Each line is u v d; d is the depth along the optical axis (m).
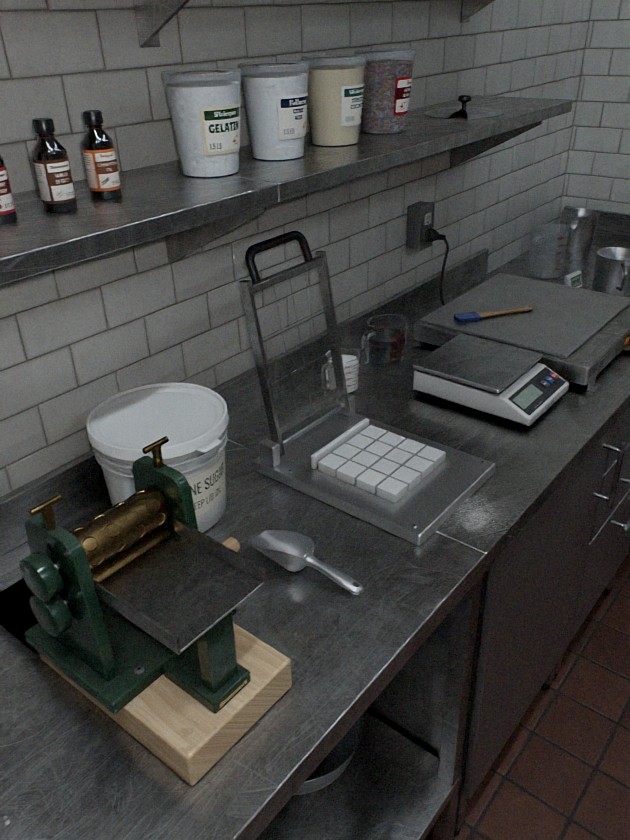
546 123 2.359
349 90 1.269
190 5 1.178
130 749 0.843
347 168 1.180
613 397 1.550
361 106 1.311
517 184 2.326
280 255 1.527
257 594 1.057
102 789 0.802
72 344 1.190
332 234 1.646
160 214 0.917
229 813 0.775
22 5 0.976
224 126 1.071
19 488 1.150
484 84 1.978
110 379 1.271
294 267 1.277
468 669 1.338
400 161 1.293
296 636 0.985
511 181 2.285
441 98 1.833
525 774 1.777
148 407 1.185
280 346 1.618
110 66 1.099
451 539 1.154
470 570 1.091
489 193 2.193
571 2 2.238
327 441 1.380
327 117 1.292
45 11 1.003
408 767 1.525
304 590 1.061
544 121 2.342
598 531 1.797
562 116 2.439
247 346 1.530
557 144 2.477
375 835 1.405
